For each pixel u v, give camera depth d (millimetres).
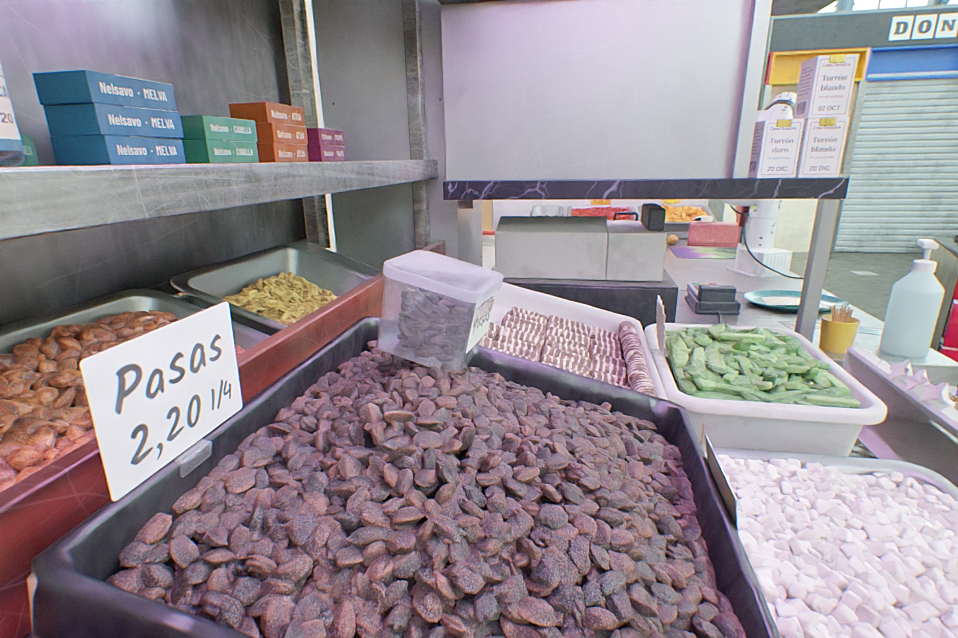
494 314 951
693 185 907
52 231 304
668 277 1100
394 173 858
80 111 504
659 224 1055
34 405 446
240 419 366
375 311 762
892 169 6432
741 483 499
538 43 913
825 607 362
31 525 284
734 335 772
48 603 229
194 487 327
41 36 594
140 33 726
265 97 1036
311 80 1111
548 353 769
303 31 1084
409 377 436
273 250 944
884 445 832
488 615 265
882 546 401
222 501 320
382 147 1130
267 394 400
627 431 503
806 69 867
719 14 850
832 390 646
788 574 387
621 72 902
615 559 309
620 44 890
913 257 6418
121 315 611
